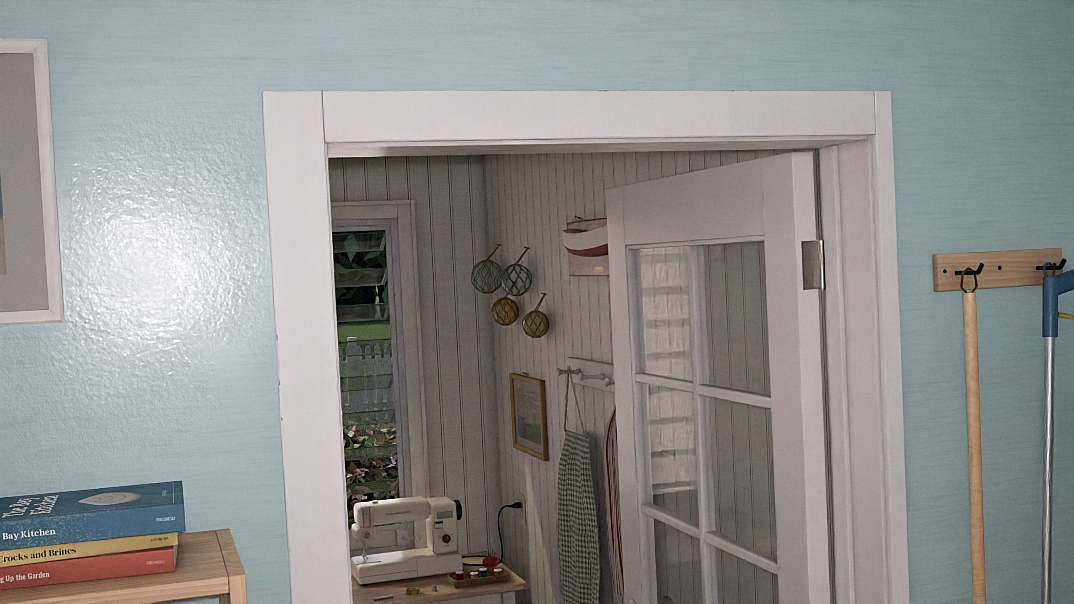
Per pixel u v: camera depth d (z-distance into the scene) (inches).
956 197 80.49
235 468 65.69
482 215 182.40
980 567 78.99
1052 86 82.89
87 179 62.94
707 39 74.32
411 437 178.84
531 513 169.17
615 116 71.78
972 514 79.07
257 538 66.15
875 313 78.63
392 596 156.48
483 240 182.53
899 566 78.89
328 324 66.54
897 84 78.82
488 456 183.48
